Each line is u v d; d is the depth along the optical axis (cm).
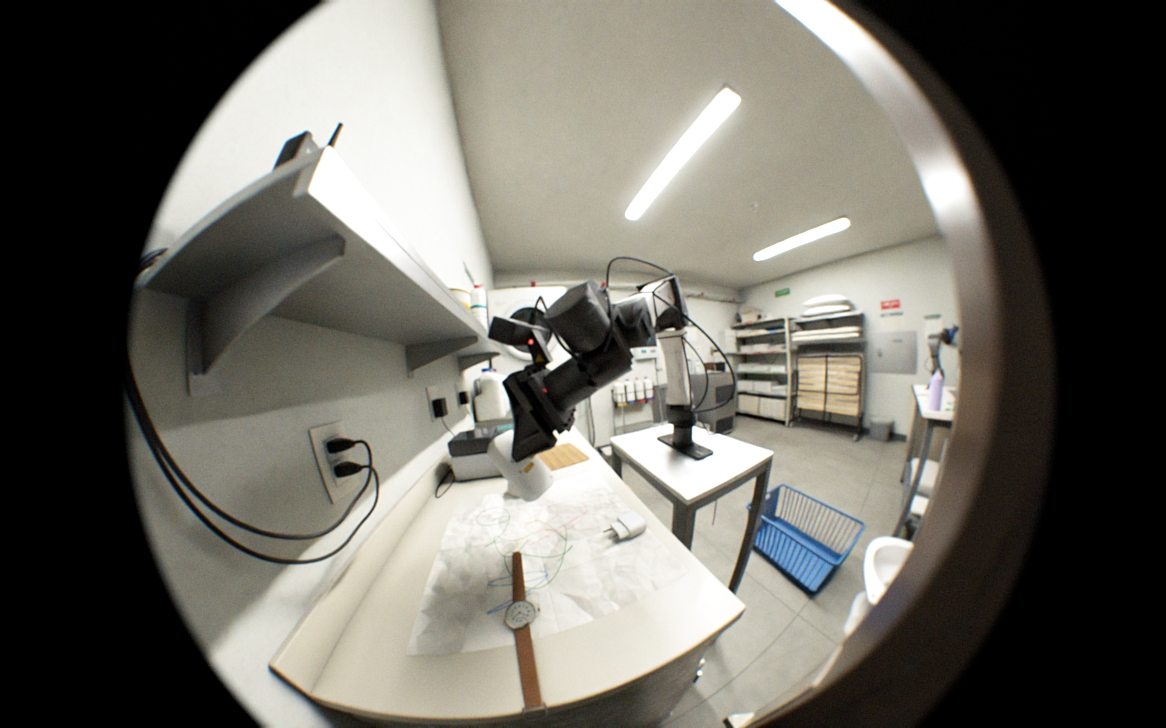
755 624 52.2
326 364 19.3
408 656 9.4
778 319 270.4
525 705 7.7
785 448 206.0
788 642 37.7
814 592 51.1
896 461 99.7
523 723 8.2
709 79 36.9
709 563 95.3
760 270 256.5
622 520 32.4
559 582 23.0
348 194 5.1
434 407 57.1
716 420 272.6
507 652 12.9
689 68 33.9
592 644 14.3
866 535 62.3
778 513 115.8
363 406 27.5
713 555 100.2
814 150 53.4
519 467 27.7
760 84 31.0
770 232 157.2
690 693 33.4
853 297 166.5
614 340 23.4
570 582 23.0
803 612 46.5
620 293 281.7
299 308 11.6
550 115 61.2
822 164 60.0
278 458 10.0
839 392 187.7
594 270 267.5
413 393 47.1
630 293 286.4
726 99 42.5
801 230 139.4
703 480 39.7
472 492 47.1
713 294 319.6
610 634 15.3
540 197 124.8
